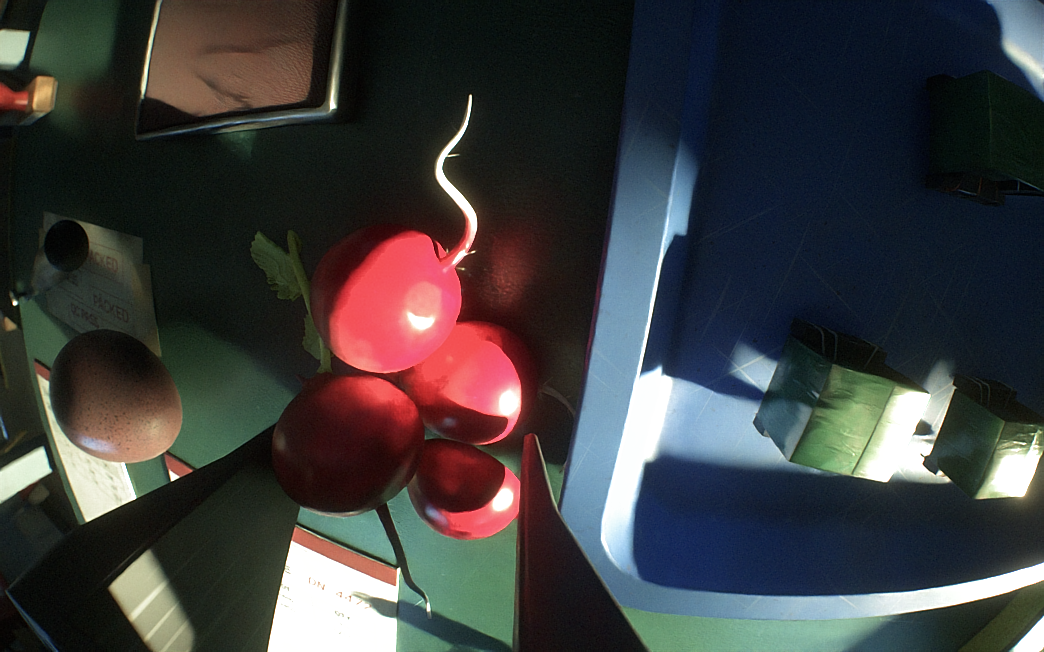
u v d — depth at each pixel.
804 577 0.110
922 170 0.096
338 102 0.113
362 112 0.123
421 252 0.087
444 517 0.101
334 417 0.079
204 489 0.067
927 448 0.114
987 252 0.096
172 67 0.117
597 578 0.060
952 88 0.072
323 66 0.109
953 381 0.102
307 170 0.130
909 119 0.093
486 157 0.120
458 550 0.156
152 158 0.141
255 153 0.132
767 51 0.098
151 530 0.053
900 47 0.088
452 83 0.116
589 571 0.061
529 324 0.130
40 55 0.145
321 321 0.084
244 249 0.141
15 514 1.528
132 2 0.126
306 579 0.178
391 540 0.089
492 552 0.153
